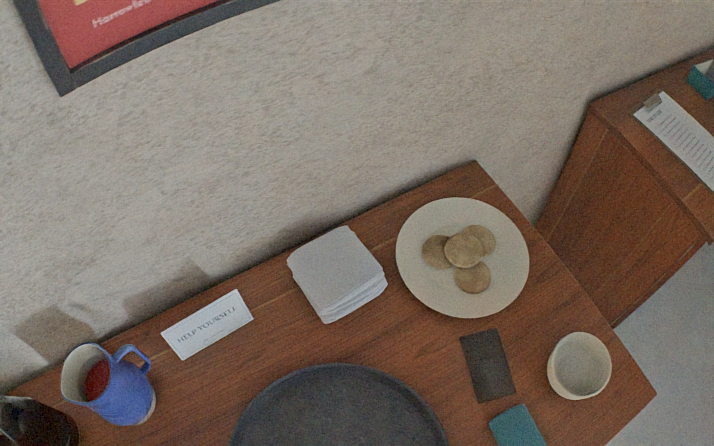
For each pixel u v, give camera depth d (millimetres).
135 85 468
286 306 819
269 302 823
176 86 503
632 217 1116
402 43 640
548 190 1442
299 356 772
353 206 914
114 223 607
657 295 1732
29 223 509
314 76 609
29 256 547
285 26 520
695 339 1615
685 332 1636
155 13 405
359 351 776
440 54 698
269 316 809
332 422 710
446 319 804
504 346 775
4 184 442
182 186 633
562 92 993
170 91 503
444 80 755
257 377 752
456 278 828
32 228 518
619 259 1231
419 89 742
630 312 1267
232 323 784
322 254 798
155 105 506
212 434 698
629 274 1212
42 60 353
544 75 898
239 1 438
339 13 544
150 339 783
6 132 399
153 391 714
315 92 633
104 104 461
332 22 550
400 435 697
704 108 1093
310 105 648
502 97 884
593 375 728
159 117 522
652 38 1018
